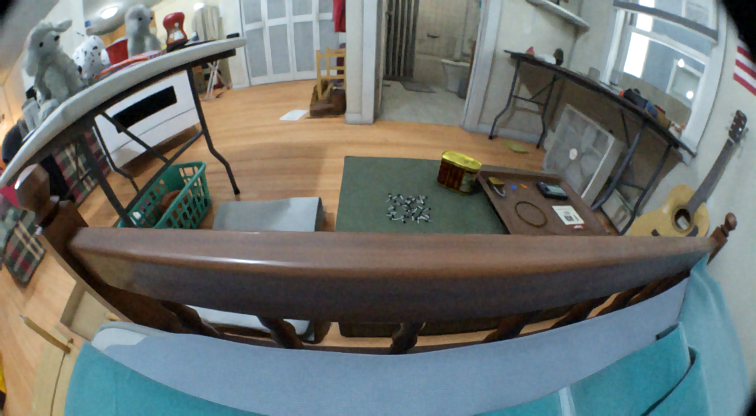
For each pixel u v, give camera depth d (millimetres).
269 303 163
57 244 119
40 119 129
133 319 243
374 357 175
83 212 1048
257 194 1131
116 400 97
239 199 1104
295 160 1360
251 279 140
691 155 381
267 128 1745
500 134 1772
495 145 1639
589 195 990
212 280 144
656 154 642
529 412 100
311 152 1428
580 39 973
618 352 140
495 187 592
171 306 218
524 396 135
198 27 2614
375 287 143
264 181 1210
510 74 1394
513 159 1499
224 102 2547
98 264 146
